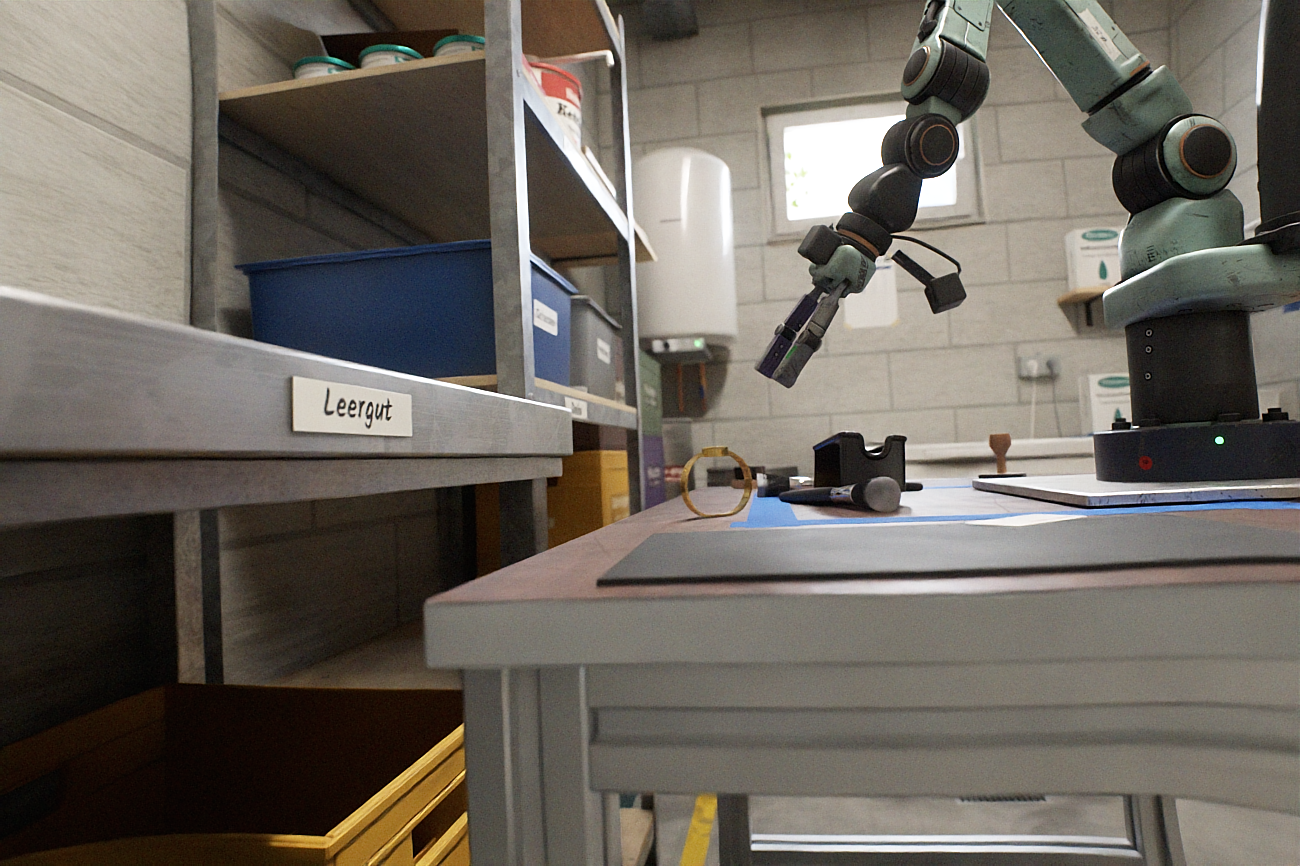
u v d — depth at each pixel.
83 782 0.689
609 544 0.438
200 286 0.929
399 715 0.727
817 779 0.262
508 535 0.756
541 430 0.694
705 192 2.777
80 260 0.785
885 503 0.583
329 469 0.390
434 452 0.482
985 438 2.961
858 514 0.569
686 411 3.151
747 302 3.134
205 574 0.910
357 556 1.276
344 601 1.232
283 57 1.138
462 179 1.256
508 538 0.756
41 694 0.731
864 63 3.101
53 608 0.739
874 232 0.566
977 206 3.085
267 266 0.959
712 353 3.040
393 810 0.497
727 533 0.440
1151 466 0.615
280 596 1.075
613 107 1.584
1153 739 0.248
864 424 3.035
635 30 3.261
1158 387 0.641
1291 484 0.506
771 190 3.222
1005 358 2.962
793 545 0.368
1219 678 0.244
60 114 0.784
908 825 1.605
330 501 1.209
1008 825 1.571
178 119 0.925
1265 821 1.589
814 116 3.111
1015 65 3.003
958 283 0.578
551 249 2.351
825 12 3.136
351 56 1.228
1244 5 2.534
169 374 0.274
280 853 0.425
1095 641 0.241
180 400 0.279
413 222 1.461
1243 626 0.235
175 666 0.809
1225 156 0.632
